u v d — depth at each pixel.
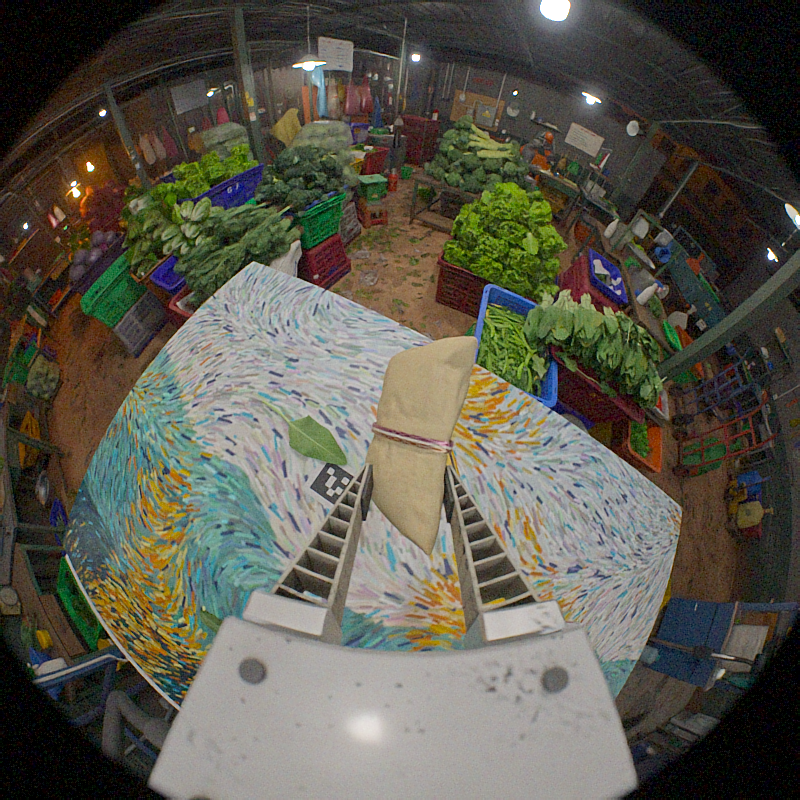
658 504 0.459
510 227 1.189
